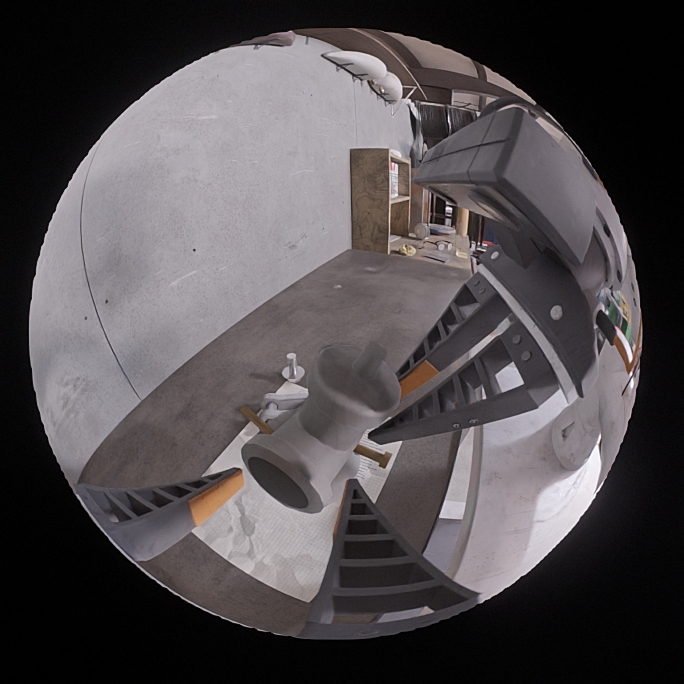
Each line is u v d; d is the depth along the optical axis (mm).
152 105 163
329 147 821
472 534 192
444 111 1512
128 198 286
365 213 1116
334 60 526
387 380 137
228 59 201
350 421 119
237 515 259
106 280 303
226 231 555
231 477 100
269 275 754
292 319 674
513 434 307
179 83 164
